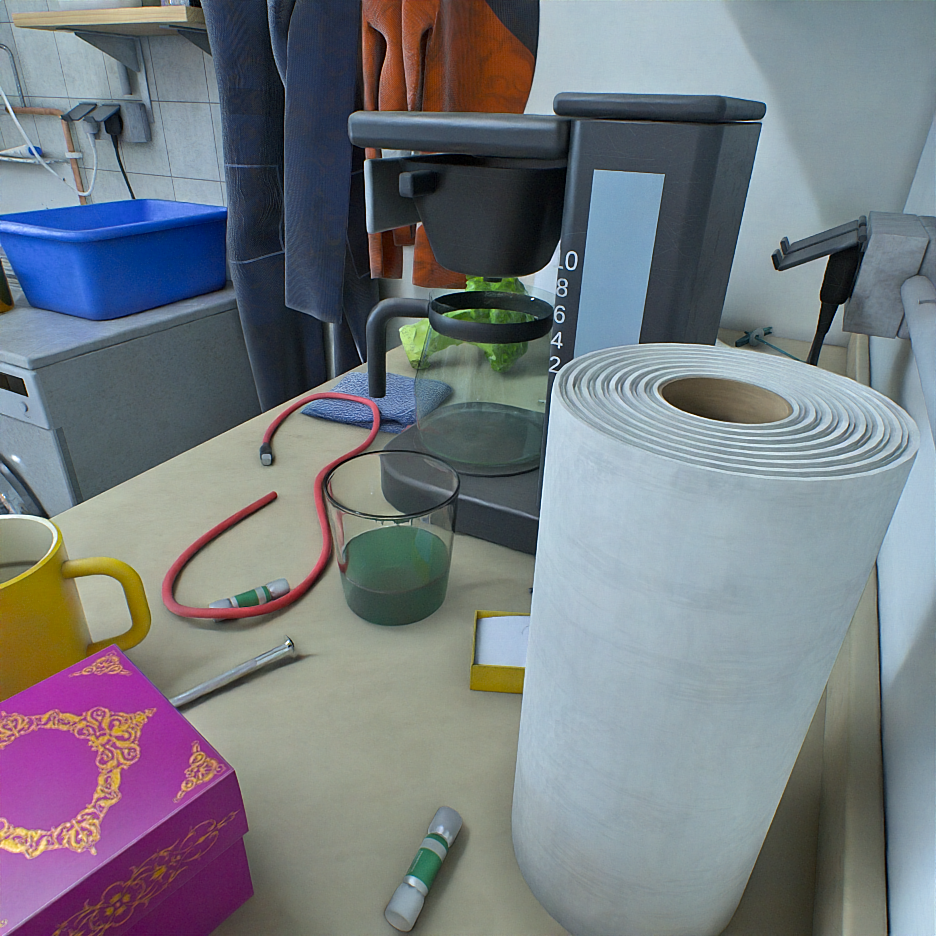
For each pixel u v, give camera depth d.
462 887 0.301
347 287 1.238
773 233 1.011
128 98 1.475
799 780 0.355
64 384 1.090
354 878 0.303
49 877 0.218
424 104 1.043
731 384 0.231
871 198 0.937
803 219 0.985
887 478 0.175
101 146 1.573
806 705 0.218
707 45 0.952
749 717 0.208
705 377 0.233
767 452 0.180
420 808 0.335
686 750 0.216
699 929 0.270
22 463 1.179
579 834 0.256
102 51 1.345
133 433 1.230
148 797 0.244
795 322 1.047
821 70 0.904
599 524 0.197
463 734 0.375
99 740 0.264
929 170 0.756
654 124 0.356
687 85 0.983
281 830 0.322
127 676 0.295
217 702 0.390
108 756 0.258
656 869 0.247
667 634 0.197
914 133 0.886
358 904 0.294
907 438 0.190
